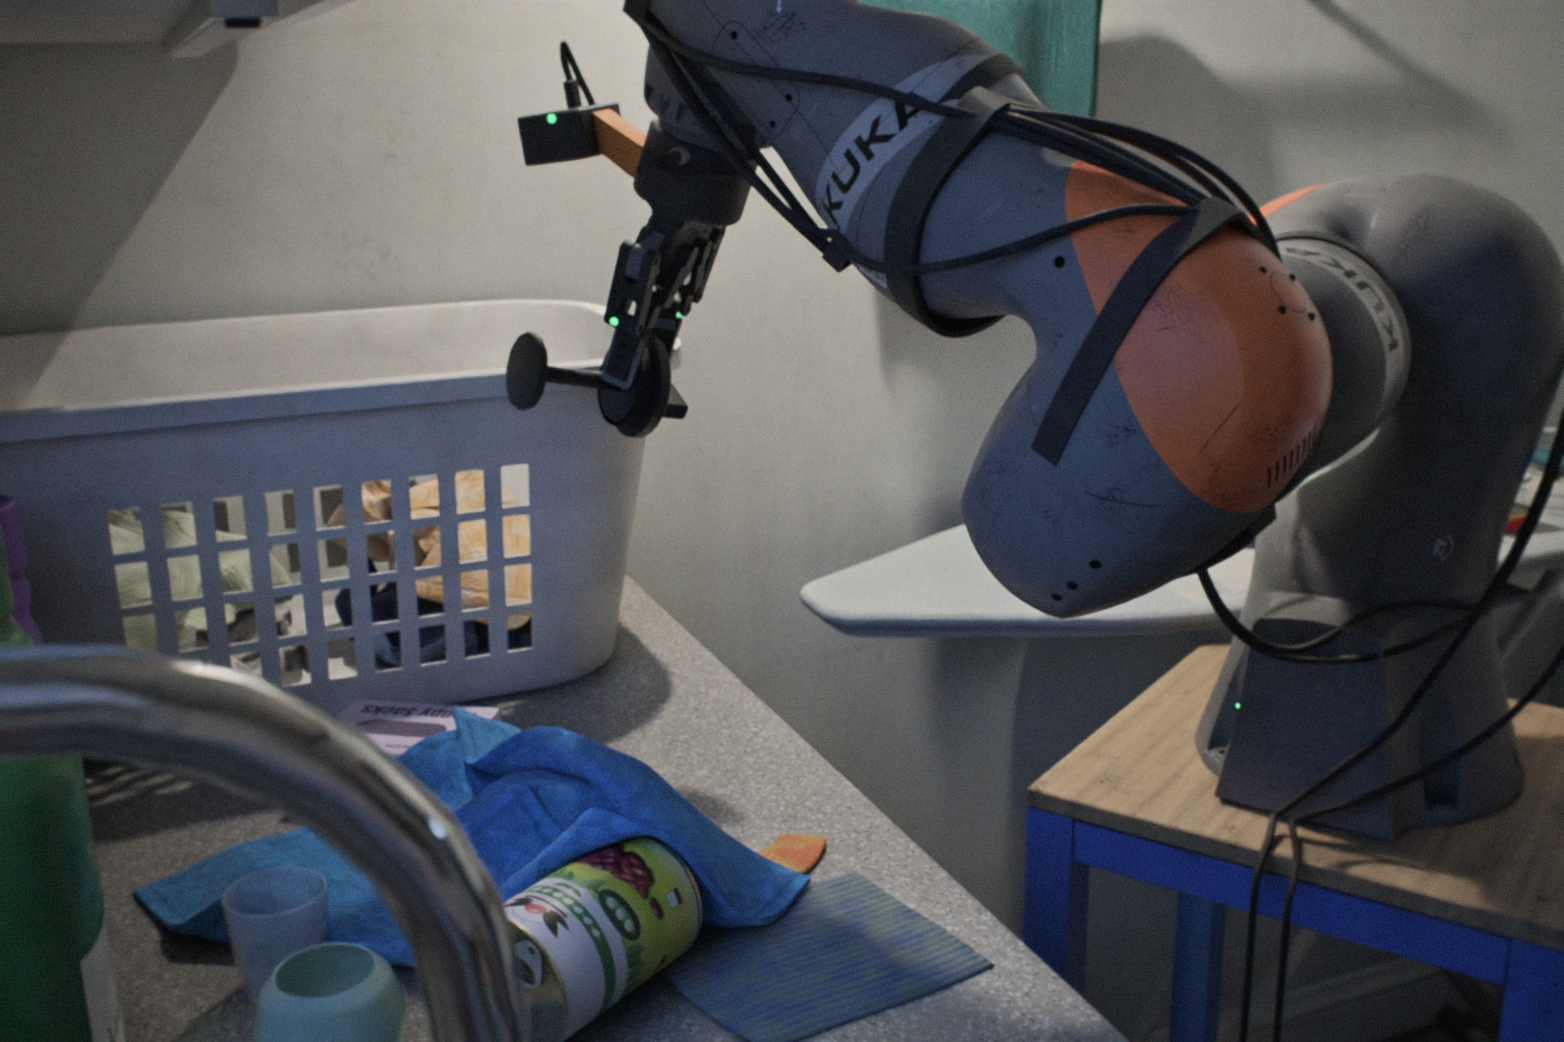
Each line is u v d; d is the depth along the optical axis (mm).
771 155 1570
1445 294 1005
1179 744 1220
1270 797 1096
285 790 316
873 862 947
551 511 1170
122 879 941
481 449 1128
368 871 331
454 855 337
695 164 960
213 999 814
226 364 1367
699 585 1657
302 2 785
